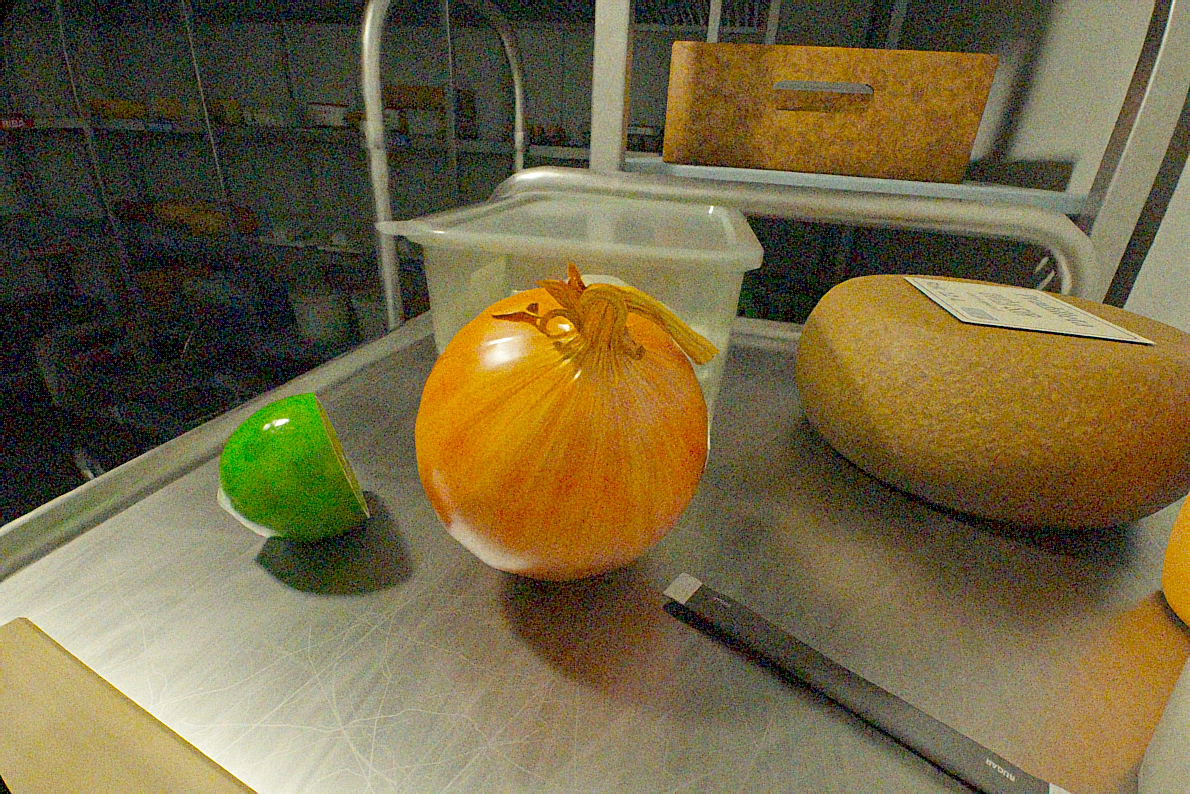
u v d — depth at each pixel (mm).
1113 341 211
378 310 2111
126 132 2411
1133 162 415
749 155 556
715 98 541
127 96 2394
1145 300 439
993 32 808
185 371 1677
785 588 184
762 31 1747
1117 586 195
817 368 257
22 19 1958
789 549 203
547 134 1727
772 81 526
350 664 148
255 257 2580
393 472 233
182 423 1369
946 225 384
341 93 2176
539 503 134
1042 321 229
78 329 1410
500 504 136
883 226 397
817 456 267
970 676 157
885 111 518
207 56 2239
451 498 142
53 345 1368
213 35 2198
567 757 129
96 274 2411
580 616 168
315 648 152
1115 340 213
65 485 1552
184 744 113
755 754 133
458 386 141
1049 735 141
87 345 2031
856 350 236
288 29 2094
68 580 168
